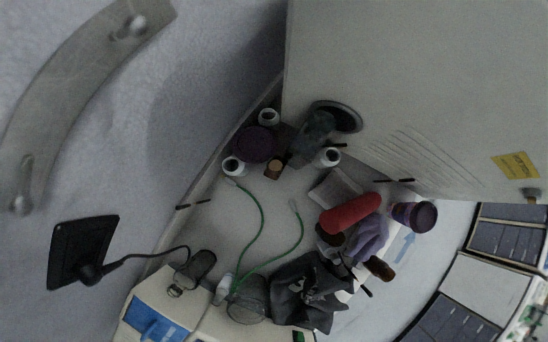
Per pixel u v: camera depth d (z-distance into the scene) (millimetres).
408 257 1079
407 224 264
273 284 290
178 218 297
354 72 135
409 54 84
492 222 851
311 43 125
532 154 55
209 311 207
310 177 375
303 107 257
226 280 284
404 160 231
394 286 1011
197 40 124
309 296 241
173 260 324
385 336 835
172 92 144
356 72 133
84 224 95
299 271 302
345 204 282
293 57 156
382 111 164
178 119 178
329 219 257
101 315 132
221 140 326
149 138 150
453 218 1143
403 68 99
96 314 118
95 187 106
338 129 258
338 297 301
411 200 358
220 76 196
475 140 102
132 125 121
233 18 136
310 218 354
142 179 169
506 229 661
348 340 858
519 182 83
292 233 346
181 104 167
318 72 161
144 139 144
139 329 135
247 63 229
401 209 294
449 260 1030
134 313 145
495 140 83
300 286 306
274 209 359
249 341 164
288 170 379
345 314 960
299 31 117
